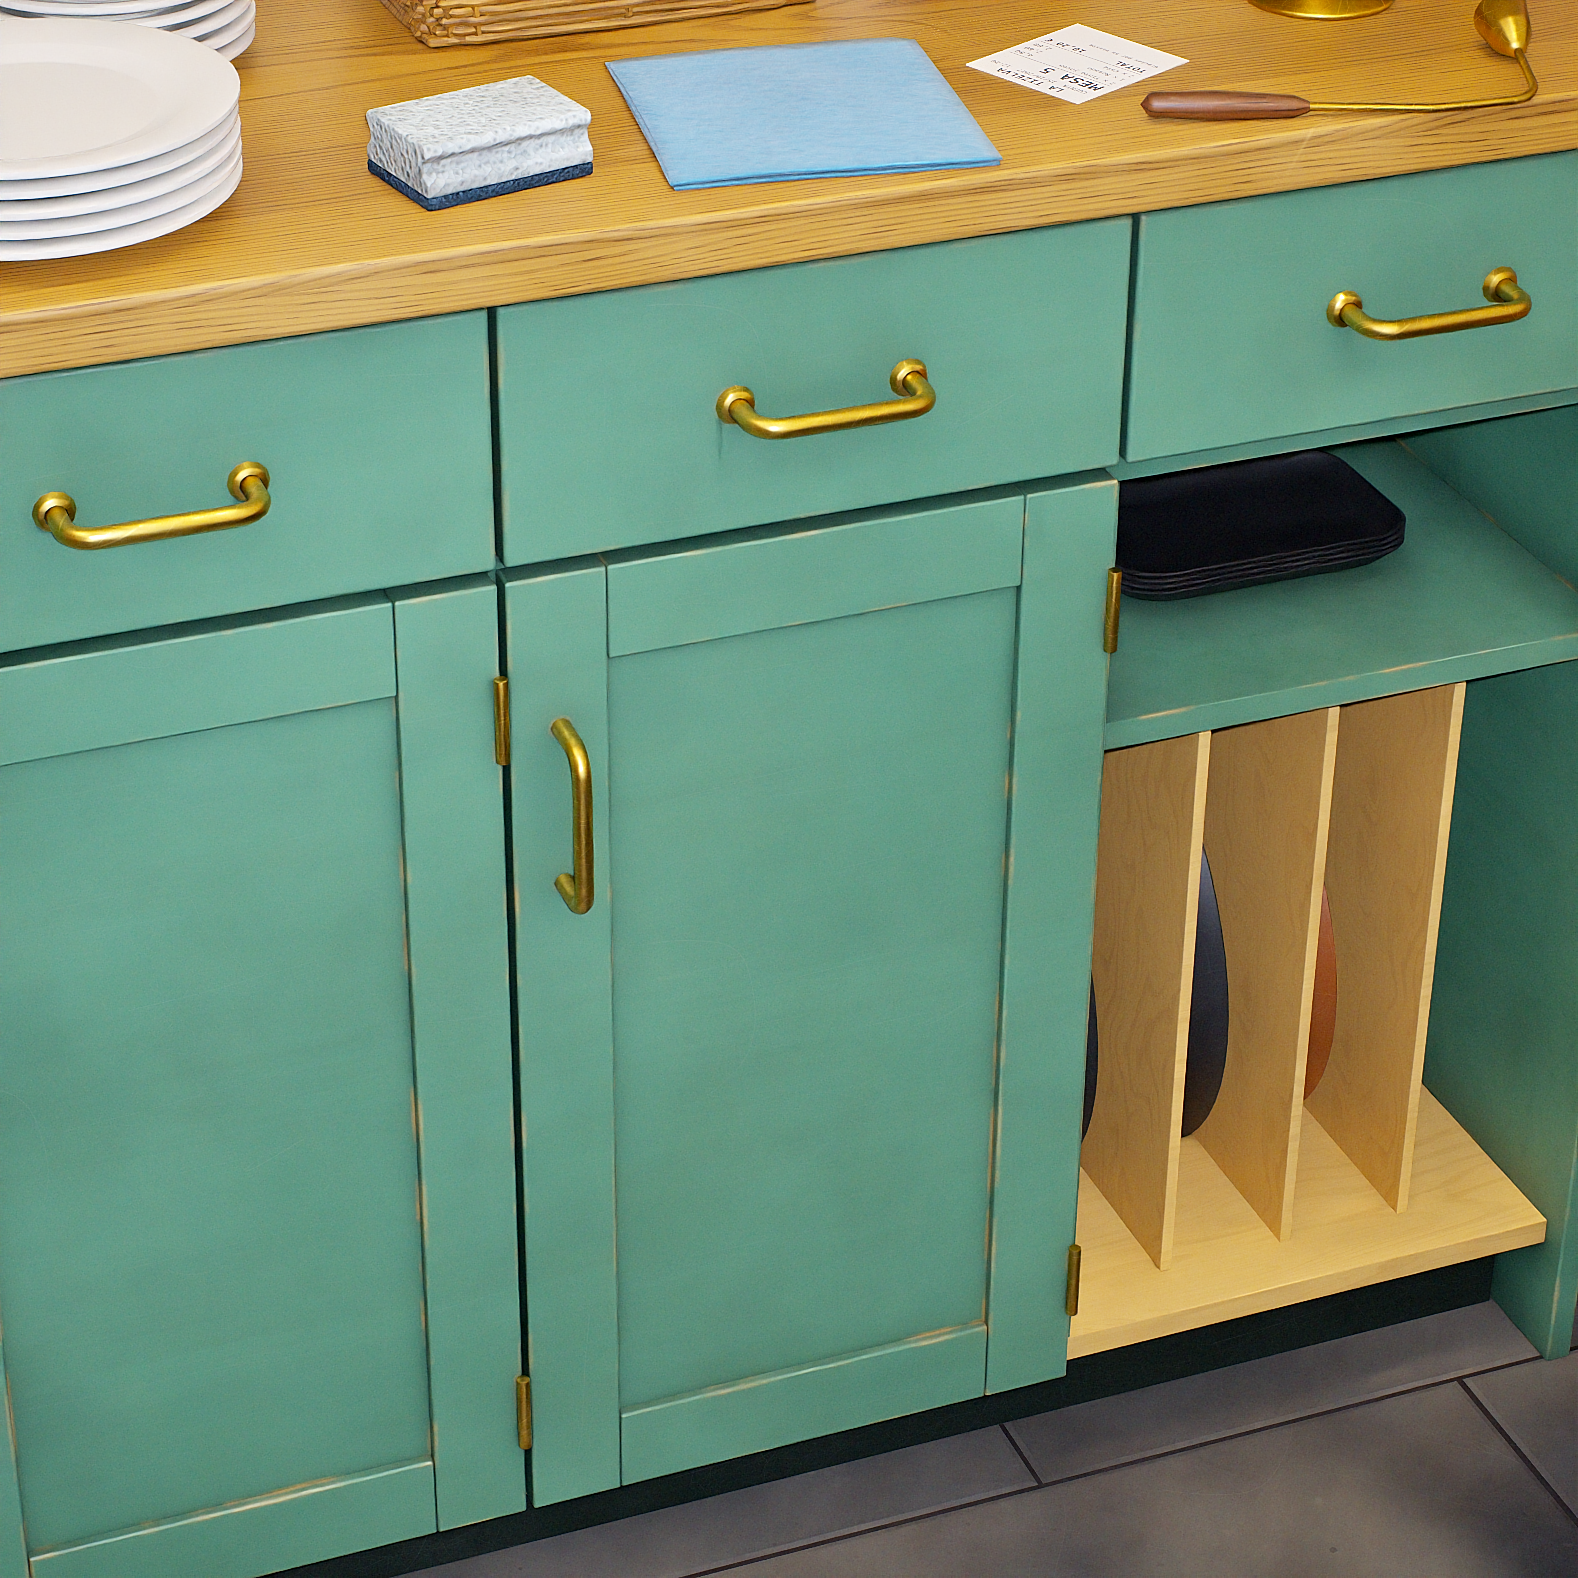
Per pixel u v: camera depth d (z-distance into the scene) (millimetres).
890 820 2179
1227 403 2117
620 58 2119
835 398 2024
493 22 2127
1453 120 2070
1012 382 2059
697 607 2055
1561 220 2141
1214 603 2358
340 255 1885
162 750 1985
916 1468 2493
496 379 1950
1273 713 2274
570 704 2055
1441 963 2629
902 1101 2282
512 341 1938
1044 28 2167
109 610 1928
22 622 1913
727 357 1988
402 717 2021
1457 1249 2536
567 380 1960
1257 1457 2506
